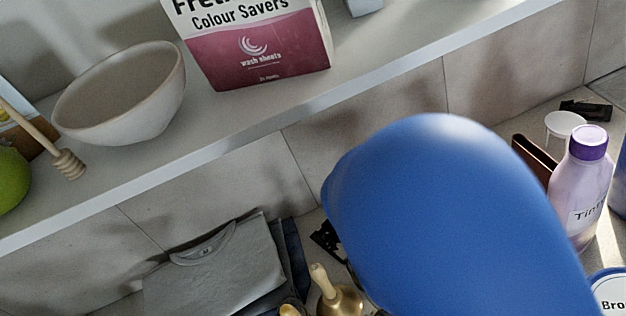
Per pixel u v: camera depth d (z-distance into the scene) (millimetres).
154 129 374
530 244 132
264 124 378
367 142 163
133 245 758
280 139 709
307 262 770
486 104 811
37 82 542
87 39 528
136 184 377
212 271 721
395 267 140
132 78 439
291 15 360
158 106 355
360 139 767
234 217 793
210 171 706
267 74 408
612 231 646
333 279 731
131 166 387
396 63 381
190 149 378
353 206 154
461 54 714
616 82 846
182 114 423
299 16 360
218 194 744
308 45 381
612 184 642
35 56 522
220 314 656
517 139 720
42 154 452
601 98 828
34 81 540
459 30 381
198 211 755
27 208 391
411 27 407
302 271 736
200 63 404
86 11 508
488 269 129
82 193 381
